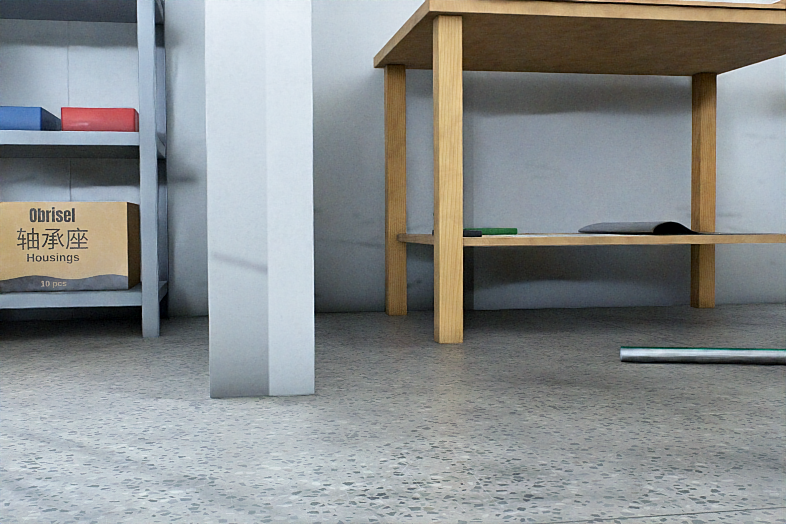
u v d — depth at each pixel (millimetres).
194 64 2456
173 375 1518
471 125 2599
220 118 1300
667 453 991
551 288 2661
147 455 994
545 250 2653
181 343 1924
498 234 2306
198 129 2464
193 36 2453
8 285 2033
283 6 1310
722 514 784
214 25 1293
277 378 1328
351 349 1819
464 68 2522
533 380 1452
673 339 1947
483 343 1899
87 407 1257
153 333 2025
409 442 1047
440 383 1430
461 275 1893
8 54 2371
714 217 2631
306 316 1333
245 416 1193
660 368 1564
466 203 2605
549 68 2530
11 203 2028
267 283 1321
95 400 1306
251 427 1128
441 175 1878
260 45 1306
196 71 2458
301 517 782
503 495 842
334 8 2517
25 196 2392
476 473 916
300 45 1316
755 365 1591
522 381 1444
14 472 929
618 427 1118
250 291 1317
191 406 1260
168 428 1125
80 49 2402
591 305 2685
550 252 2656
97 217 2062
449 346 1855
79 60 2403
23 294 1977
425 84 2571
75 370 1576
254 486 875
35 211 2037
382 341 1939
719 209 2746
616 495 840
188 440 1062
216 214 1304
